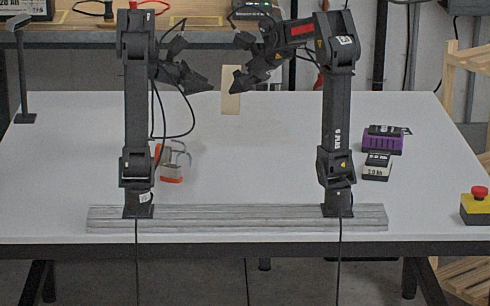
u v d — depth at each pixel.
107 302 3.414
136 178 2.277
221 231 2.269
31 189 2.475
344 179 2.302
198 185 2.512
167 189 2.487
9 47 3.296
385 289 3.524
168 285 3.528
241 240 2.266
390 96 3.180
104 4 3.561
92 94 3.157
